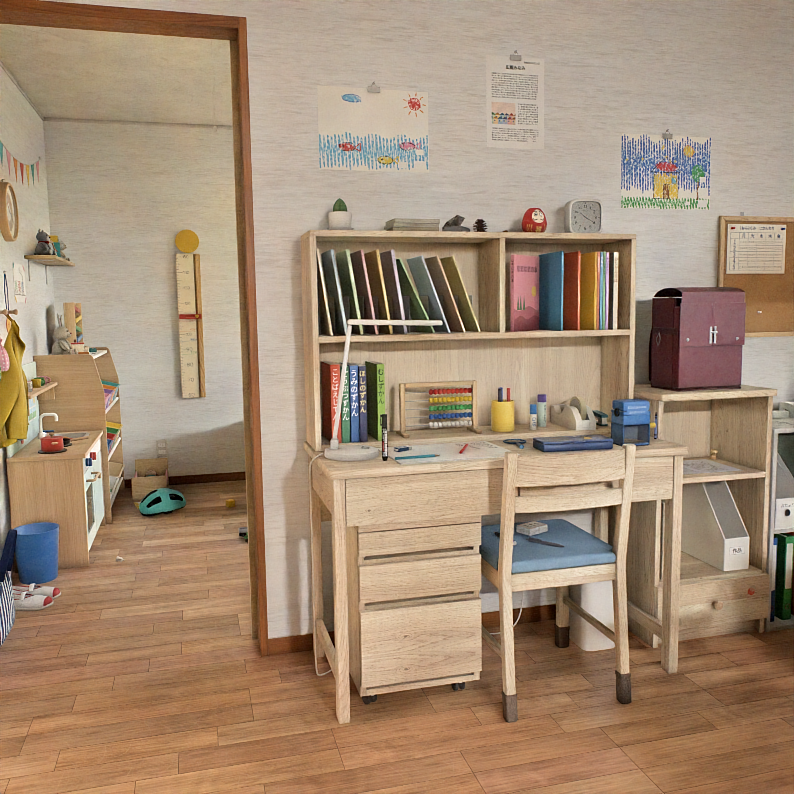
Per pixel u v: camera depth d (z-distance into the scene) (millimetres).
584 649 2703
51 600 3175
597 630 2688
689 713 2280
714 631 2808
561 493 2355
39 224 4673
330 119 2563
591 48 2778
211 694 2433
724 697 2369
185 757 2091
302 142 2551
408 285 2501
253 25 2474
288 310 2597
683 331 2653
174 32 2483
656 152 2884
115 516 4575
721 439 2986
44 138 4955
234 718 2288
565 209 2712
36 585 3287
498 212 2752
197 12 2427
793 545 2878
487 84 2689
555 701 2360
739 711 2287
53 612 3118
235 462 5486
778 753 2071
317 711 2321
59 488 3606
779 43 2974
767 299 3066
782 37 2974
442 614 2308
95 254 5105
